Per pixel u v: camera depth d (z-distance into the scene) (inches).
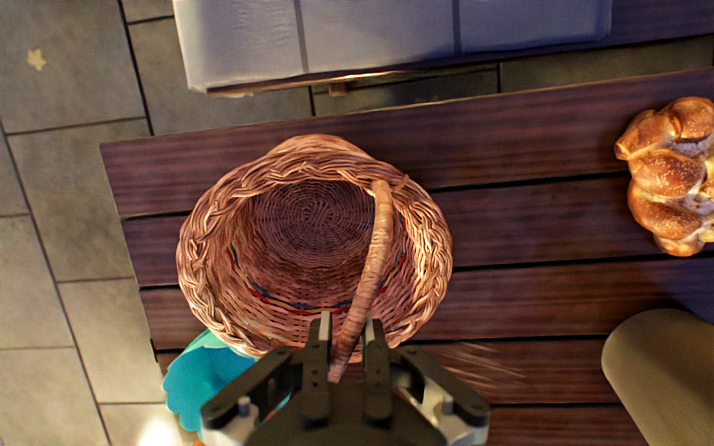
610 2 30.29
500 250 24.50
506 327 25.87
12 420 75.96
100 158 58.49
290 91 52.40
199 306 14.58
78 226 62.19
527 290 24.99
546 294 24.91
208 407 6.83
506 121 22.40
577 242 23.78
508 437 28.22
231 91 35.99
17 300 67.78
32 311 68.03
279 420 6.70
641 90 21.13
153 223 26.99
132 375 69.19
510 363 26.56
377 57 33.09
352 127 23.55
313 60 33.76
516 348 26.20
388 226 10.01
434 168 23.62
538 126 22.26
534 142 22.52
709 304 23.82
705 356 18.27
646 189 20.70
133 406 71.17
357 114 23.31
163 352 30.04
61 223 62.42
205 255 13.38
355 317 9.35
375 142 23.63
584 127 21.98
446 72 49.40
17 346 70.65
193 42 33.94
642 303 24.31
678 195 20.11
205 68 34.48
